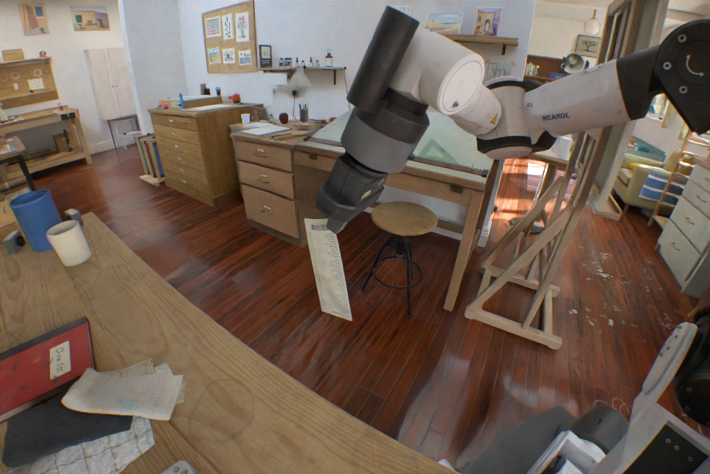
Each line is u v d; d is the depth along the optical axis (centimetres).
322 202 34.1
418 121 29.0
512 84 42.3
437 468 29.8
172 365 39.6
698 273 151.0
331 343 130.9
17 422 22.3
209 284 160.6
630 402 98.6
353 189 33.4
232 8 238.3
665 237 198.6
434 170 127.1
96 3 340.2
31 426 22.2
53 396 30.5
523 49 148.0
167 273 165.5
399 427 96.9
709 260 144.5
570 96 35.4
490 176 181.5
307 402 37.1
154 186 289.1
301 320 142.3
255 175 189.9
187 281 160.9
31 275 52.1
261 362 42.2
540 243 113.0
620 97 30.1
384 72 24.7
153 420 31.6
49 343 36.5
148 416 30.7
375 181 34.3
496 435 93.1
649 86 27.9
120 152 416.0
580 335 134.9
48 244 60.8
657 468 27.7
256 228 220.7
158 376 36.9
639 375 109.8
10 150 155.2
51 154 339.0
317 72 224.2
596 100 32.6
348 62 207.2
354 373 117.2
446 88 24.2
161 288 54.5
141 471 25.8
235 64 265.1
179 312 49.4
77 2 316.4
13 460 18.8
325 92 228.4
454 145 143.8
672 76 23.7
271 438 32.1
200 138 220.3
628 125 74.7
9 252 57.0
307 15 206.6
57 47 316.7
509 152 43.8
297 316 144.5
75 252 56.4
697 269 150.8
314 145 157.2
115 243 67.3
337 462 30.2
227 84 283.9
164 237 201.3
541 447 74.8
